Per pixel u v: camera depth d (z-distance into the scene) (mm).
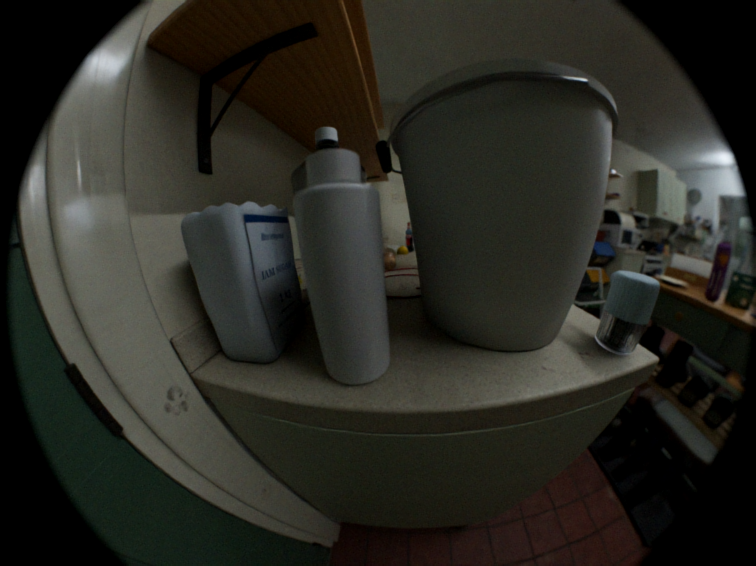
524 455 152
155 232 126
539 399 116
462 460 155
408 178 187
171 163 127
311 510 313
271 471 256
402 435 141
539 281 132
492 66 71
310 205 104
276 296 188
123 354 83
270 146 304
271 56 130
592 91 54
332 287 120
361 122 350
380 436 144
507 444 141
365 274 124
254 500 178
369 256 123
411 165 171
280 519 210
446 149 128
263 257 167
